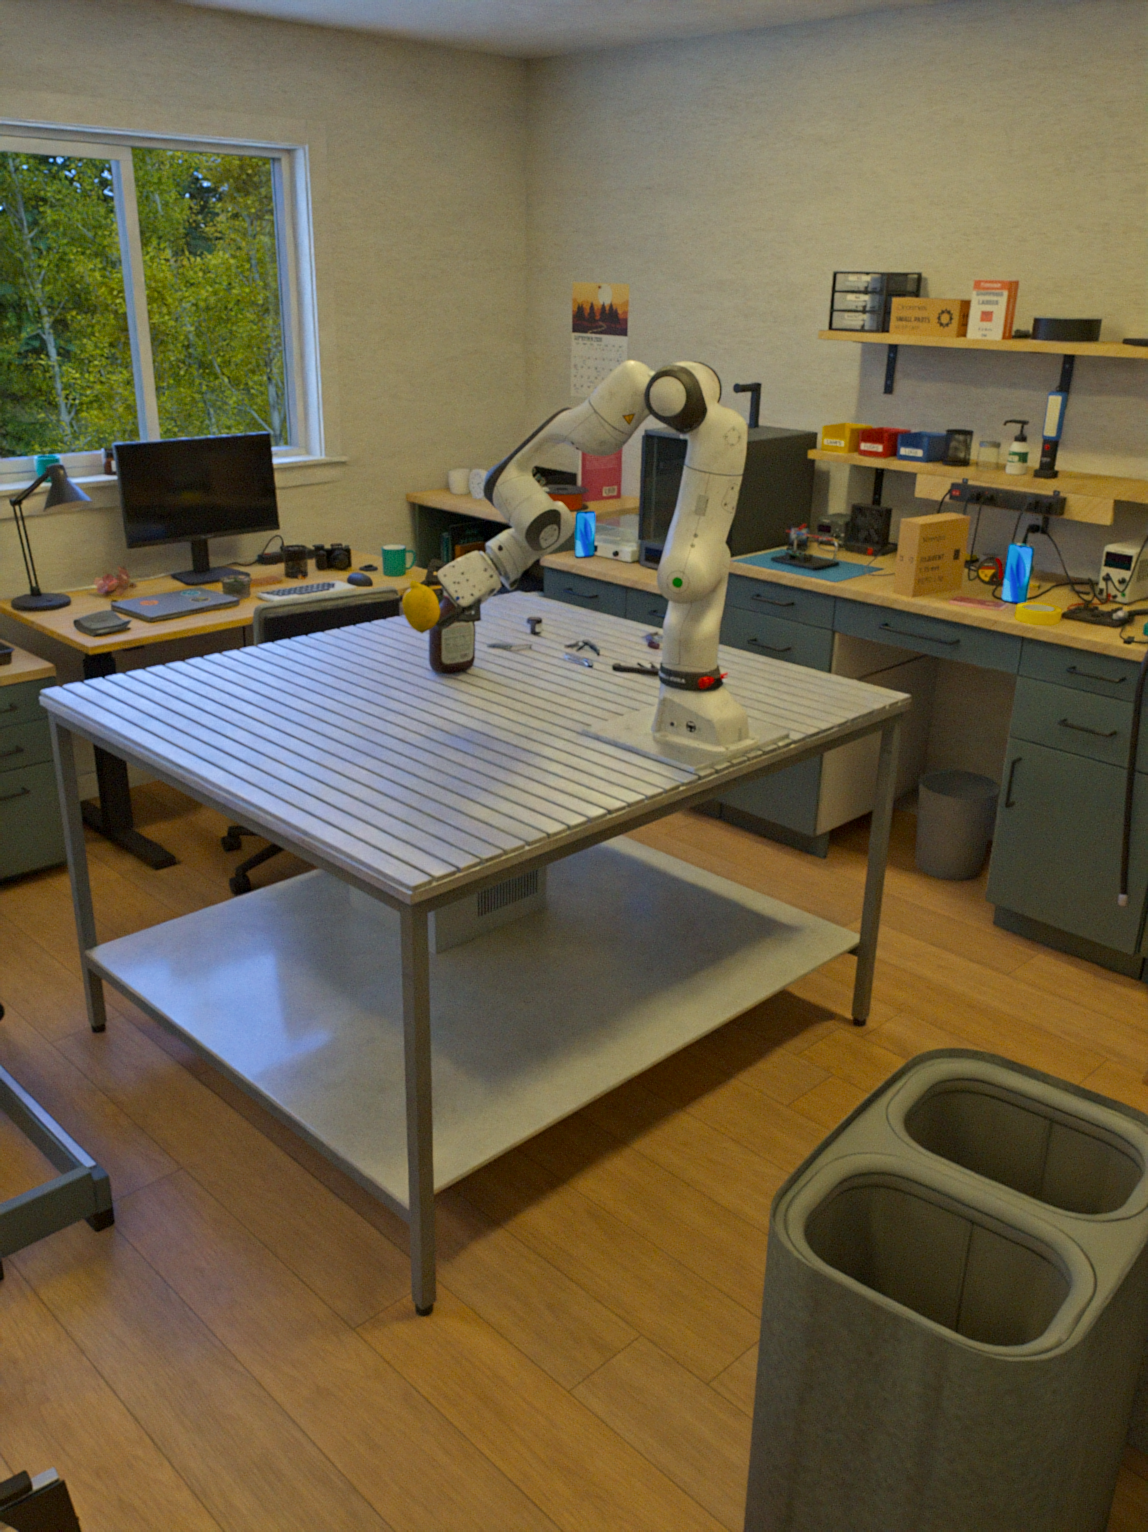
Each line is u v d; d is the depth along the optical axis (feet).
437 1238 8.251
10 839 12.425
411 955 6.781
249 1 12.936
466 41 15.008
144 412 14.407
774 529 14.027
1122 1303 5.124
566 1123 9.362
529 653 10.500
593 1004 9.448
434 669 9.914
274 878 12.950
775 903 10.988
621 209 15.739
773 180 14.152
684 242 15.188
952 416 13.308
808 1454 5.320
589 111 15.738
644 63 15.003
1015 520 13.089
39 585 13.756
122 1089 9.663
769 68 13.874
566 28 14.032
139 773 15.107
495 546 8.730
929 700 14.146
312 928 10.443
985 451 13.143
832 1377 5.120
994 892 11.928
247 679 9.727
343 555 14.746
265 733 8.640
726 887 11.252
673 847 13.793
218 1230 8.292
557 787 7.844
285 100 14.223
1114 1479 6.177
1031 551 11.425
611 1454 6.801
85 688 9.458
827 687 9.807
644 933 10.457
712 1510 6.514
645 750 8.345
